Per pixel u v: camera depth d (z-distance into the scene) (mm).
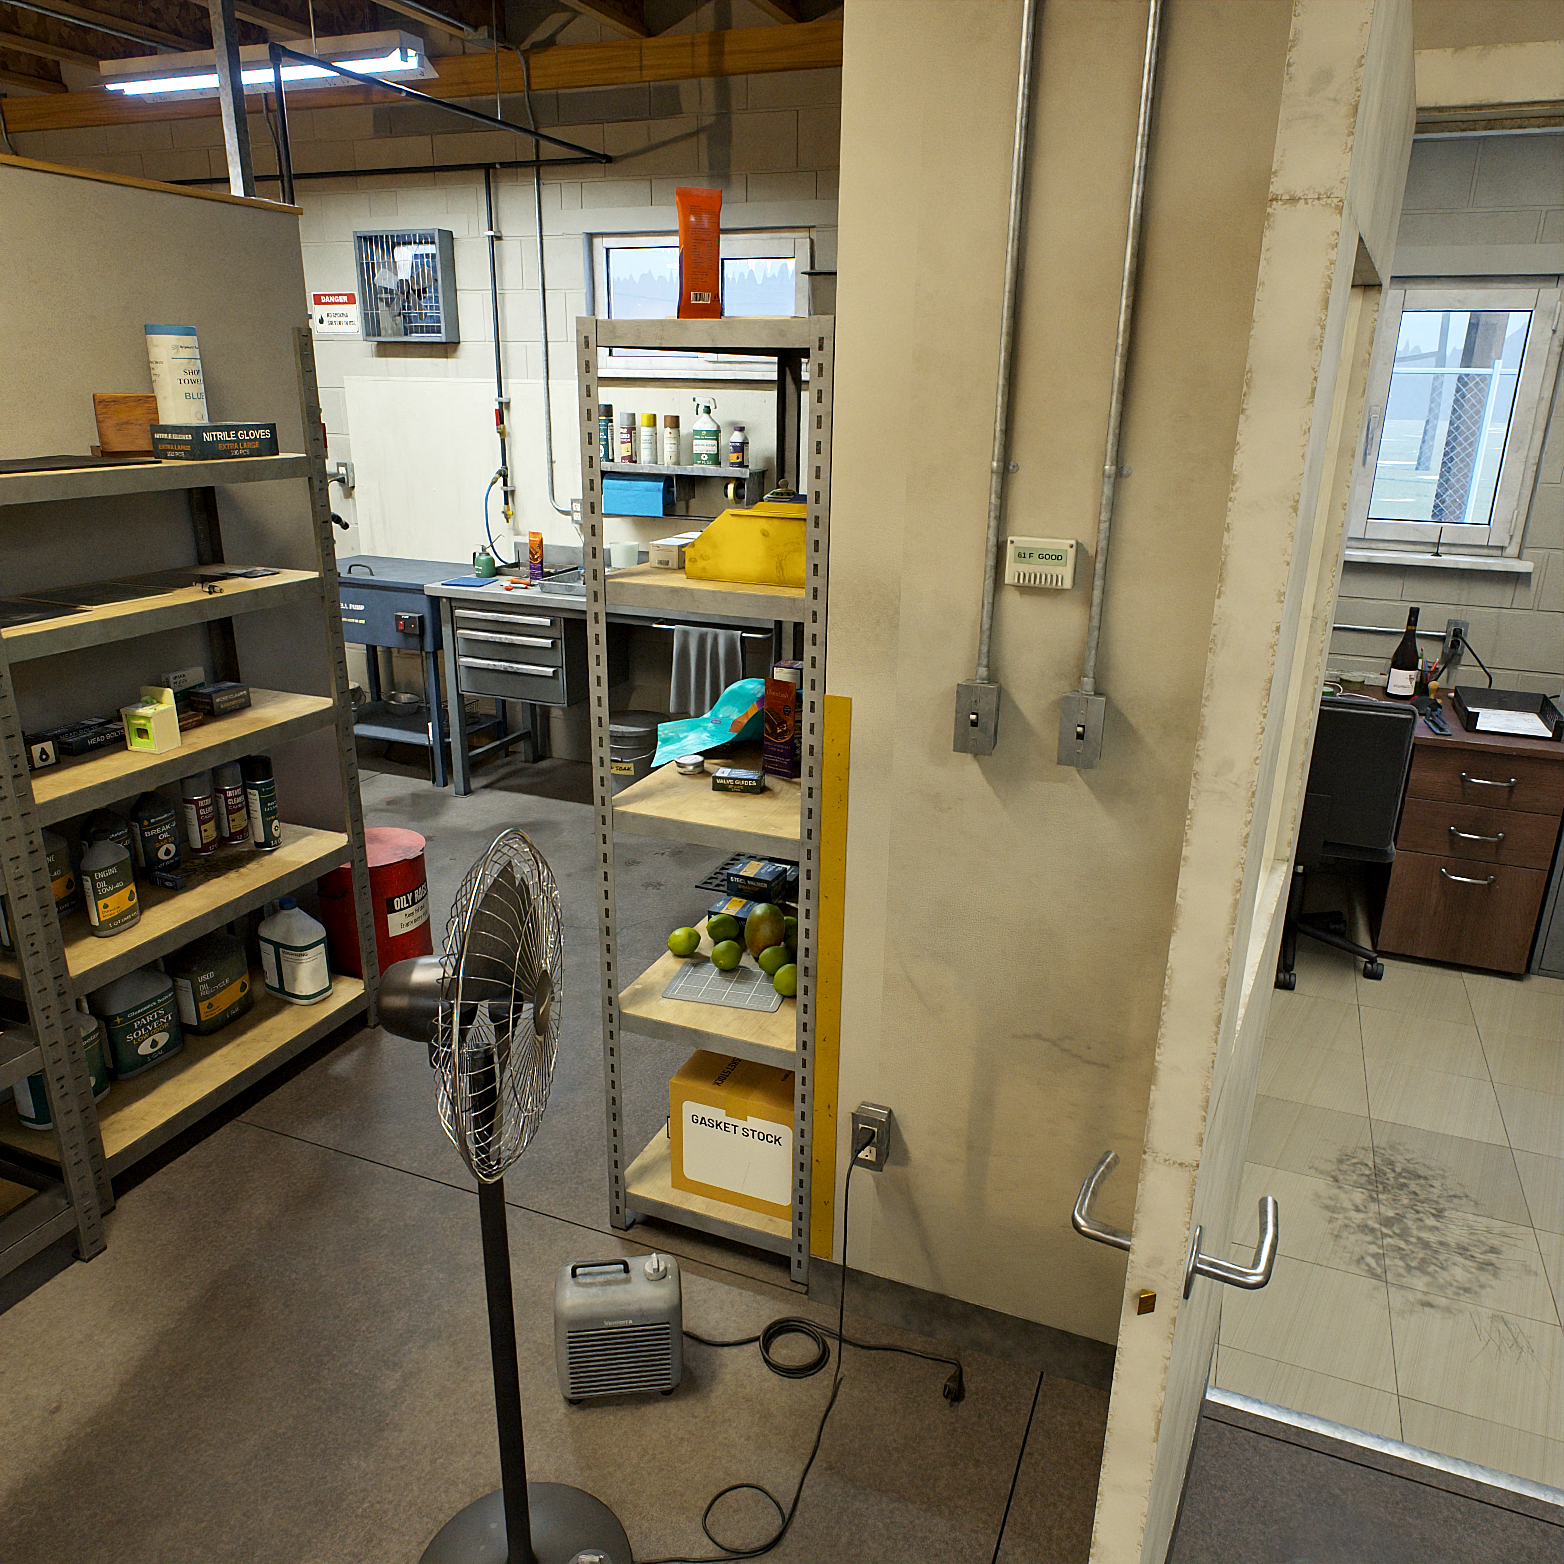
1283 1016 3410
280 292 3154
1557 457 3782
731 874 2772
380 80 3452
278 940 3098
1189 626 1706
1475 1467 1991
